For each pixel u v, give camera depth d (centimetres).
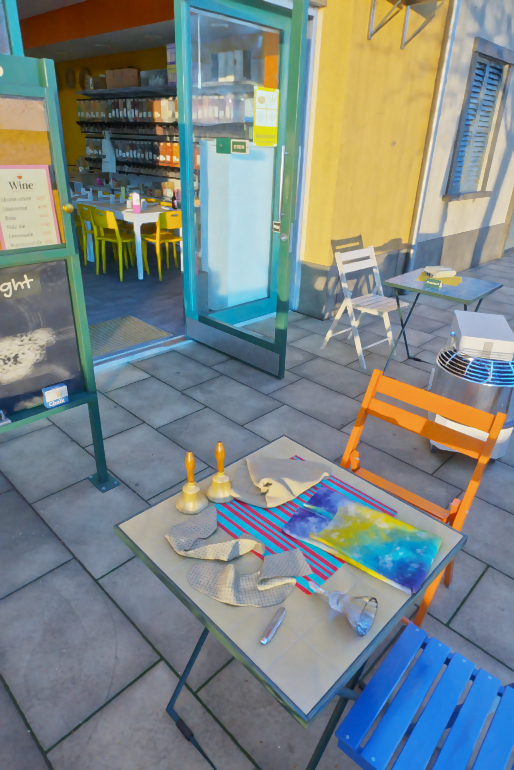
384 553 108.3
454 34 448.1
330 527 115.2
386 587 101.3
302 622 93.2
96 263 582.9
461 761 95.4
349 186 431.7
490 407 238.4
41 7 668.5
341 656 87.3
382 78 414.0
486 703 105.6
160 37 621.4
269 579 100.2
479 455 151.3
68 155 967.0
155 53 708.9
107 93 781.5
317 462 140.0
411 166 494.8
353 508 121.0
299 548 109.7
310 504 122.3
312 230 448.8
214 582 100.5
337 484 131.0
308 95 403.4
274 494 122.6
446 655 115.3
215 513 118.1
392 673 110.8
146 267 594.8
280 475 129.7
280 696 80.8
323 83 397.1
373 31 378.5
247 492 126.0
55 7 665.4
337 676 84.0
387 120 439.2
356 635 91.2
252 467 133.9
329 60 387.5
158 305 492.5
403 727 100.6
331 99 396.4
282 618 93.4
